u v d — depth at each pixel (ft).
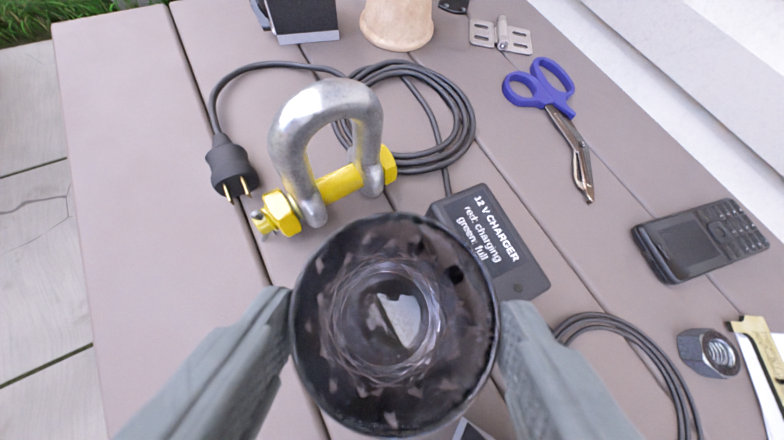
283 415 0.527
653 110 1.250
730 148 1.093
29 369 1.976
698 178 0.900
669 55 1.115
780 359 0.659
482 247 0.594
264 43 0.928
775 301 0.747
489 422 0.560
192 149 0.737
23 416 1.869
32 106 2.842
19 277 2.204
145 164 0.704
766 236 0.835
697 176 0.903
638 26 1.163
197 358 0.227
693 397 0.623
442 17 1.098
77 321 2.129
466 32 1.076
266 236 0.644
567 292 0.691
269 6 0.822
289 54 0.920
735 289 0.748
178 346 0.553
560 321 0.660
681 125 1.189
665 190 0.863
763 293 0.753
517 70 1.034
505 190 0.795
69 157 0.690
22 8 3.296
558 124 0.895
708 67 1.032
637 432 0.190
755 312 0.727
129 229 0.635
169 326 0.566
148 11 0.931
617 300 0.697
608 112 0.980
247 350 0.241
